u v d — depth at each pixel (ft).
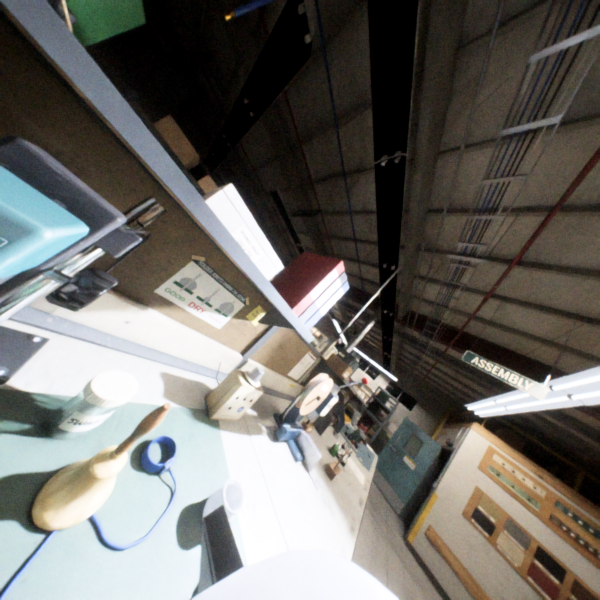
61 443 0.820
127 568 0.702
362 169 7.403
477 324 8.828
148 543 0.794
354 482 3.317
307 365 4.460
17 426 0.759
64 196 0.383
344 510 2.297
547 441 11.496
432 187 6.037
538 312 6.418
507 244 5.658
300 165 9.887
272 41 4.248
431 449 13.472
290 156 9.524
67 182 0.378
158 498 0.939
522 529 8.349
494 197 5.098
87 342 1.317
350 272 14.511
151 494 0.929
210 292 2.014
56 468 0.754
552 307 5.993
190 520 0.973
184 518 0.959
